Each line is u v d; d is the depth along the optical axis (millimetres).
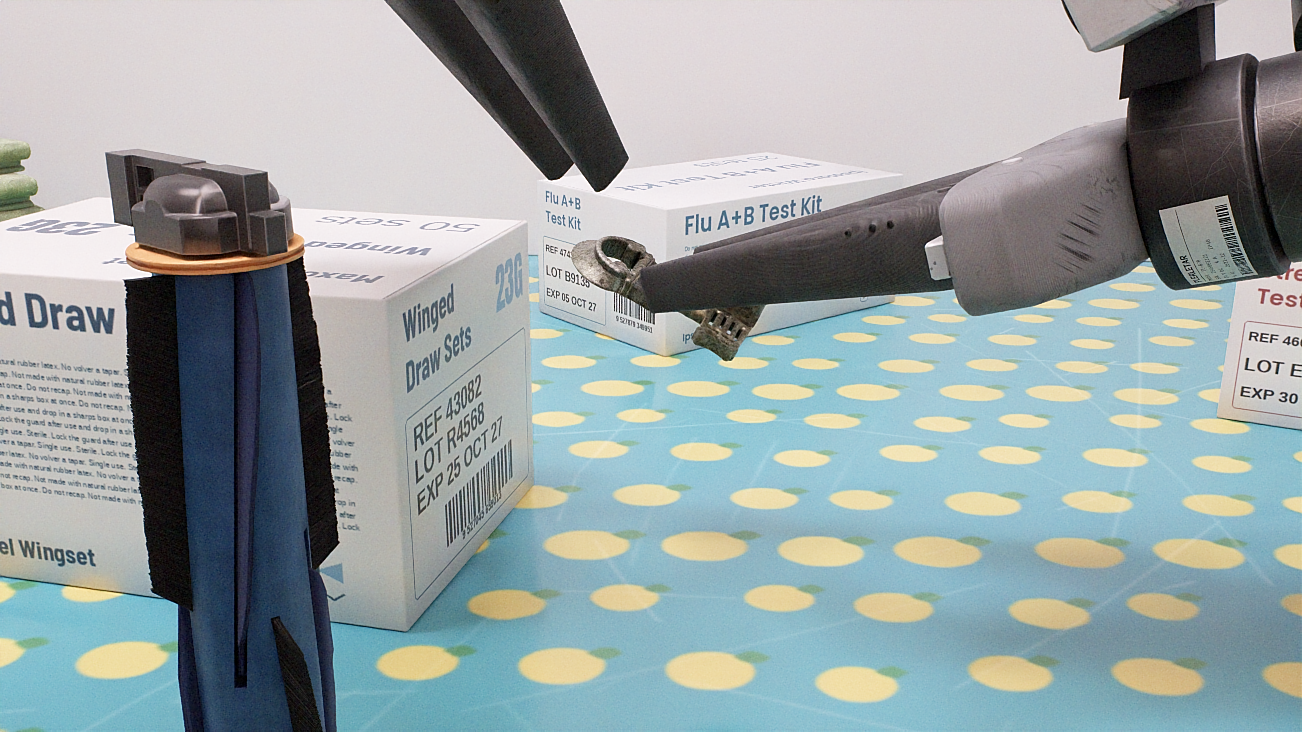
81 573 449
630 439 595
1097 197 327
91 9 919
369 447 404
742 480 548
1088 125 409
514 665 403
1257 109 326
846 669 402
